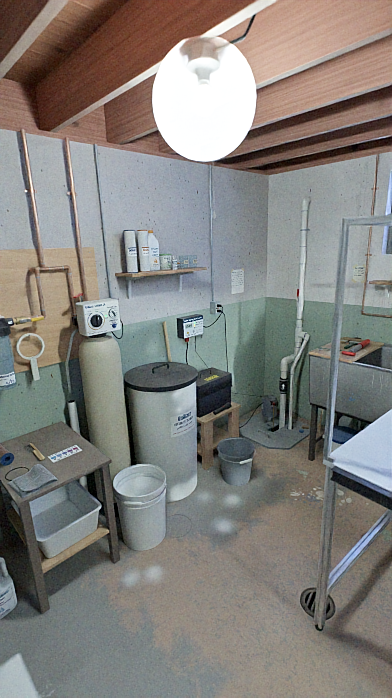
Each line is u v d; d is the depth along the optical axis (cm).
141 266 220.0
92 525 179.8
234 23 101.1
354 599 166.0
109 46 137.9
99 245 213.4
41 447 186.6
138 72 129.5
